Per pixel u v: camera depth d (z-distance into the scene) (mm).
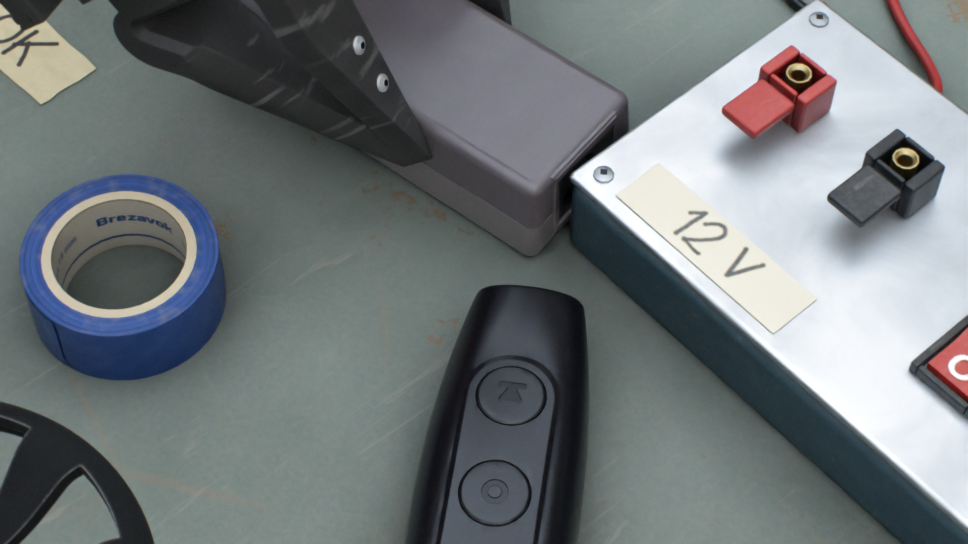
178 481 449
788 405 443
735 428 458
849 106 475
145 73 516
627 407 460
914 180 448
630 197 459
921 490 419
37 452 293
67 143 503
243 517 444
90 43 521
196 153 501
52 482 291
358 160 500
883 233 454
